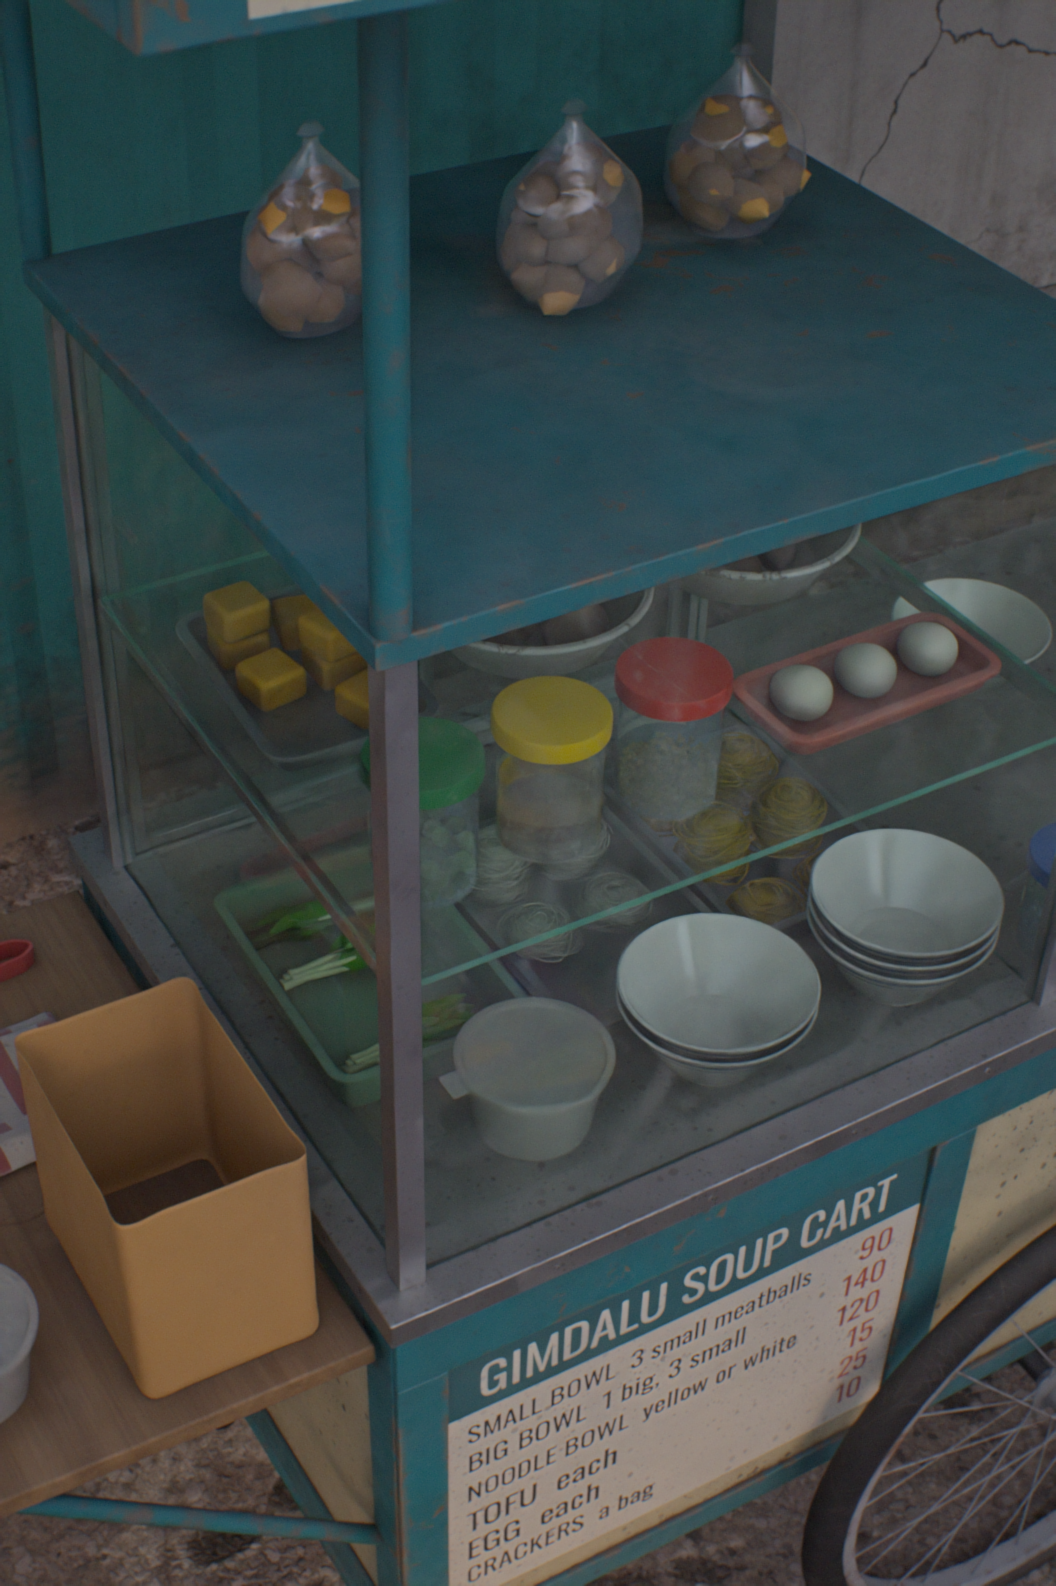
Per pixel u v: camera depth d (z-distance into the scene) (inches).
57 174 114.11
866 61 133.65
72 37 110.08
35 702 132.22
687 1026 71.22
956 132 140.72
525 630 67.93
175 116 115.25
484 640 68.12
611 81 128.57
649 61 128.85
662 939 71.53
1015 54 139.52
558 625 67.87
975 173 143.61
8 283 116.28
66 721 134.38
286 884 75.82
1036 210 148.44
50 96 111.40
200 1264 59.97
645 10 126.83
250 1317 62.42
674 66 130.32
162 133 115.73
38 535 126.12
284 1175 59.62
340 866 76.63
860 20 131.61
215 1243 59.79
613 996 73.42
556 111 128.19
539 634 69.66
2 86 109.50
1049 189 147.96
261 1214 60.12
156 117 115.12
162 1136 68.46
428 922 75.81
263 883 75.30
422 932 75.80
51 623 129.91
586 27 125.35
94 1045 64.82
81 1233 63.10
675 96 131.74
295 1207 60.58
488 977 72.51
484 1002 73.00
